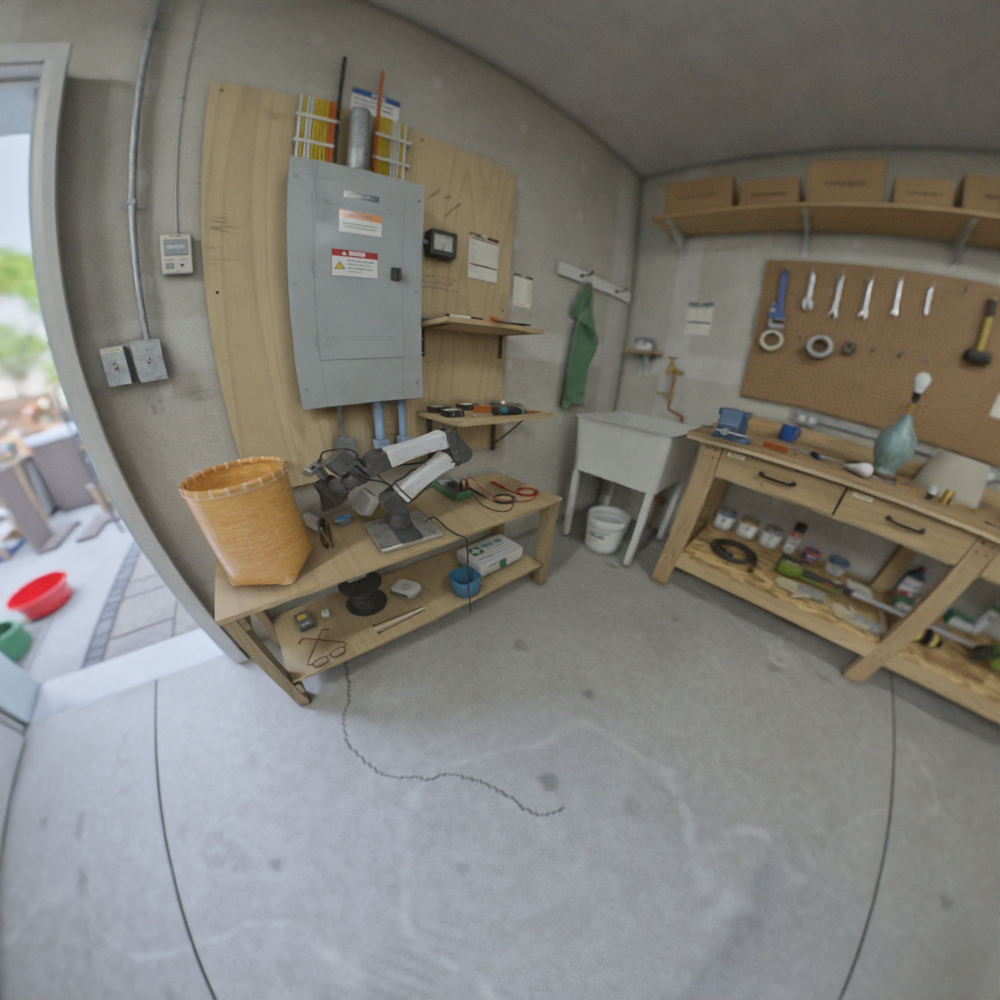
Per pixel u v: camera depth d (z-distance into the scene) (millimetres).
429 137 572
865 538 1129
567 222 1080
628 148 925
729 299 1238
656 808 589
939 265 513
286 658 847
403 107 475
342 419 892
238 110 270
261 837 429
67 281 281
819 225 743
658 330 1591
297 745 697
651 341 1586
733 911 299
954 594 567
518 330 985
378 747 743
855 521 805
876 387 905
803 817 474
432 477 918
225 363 629
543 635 1225
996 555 453
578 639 1207
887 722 668
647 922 316
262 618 929
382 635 997
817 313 965
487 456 1467
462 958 254
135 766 466
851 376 969
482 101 563
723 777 645
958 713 581
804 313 1006
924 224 437
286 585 690
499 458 1524
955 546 556
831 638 937
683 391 1638
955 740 494
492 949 277
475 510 1130
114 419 496
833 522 1240
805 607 1008
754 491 1527
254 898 287
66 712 497
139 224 323
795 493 948
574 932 312
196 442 673
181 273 447
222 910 234
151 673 767
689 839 495
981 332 498
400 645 1129
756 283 1108
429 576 1318
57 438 1481
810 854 373
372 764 690
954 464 639
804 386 1144
